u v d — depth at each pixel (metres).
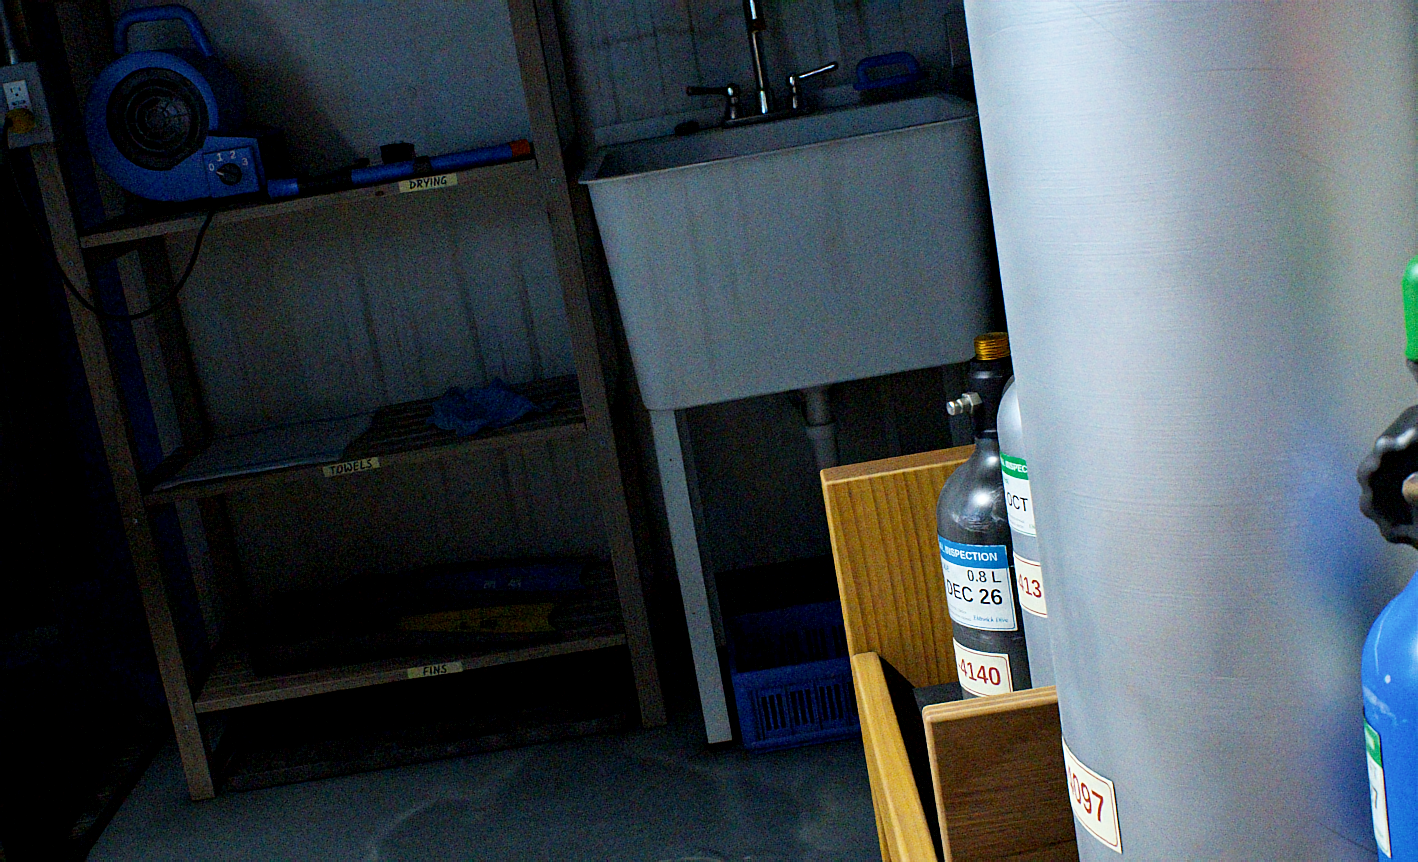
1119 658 0.703
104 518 3.331
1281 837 0.683
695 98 3.168
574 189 3.159
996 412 1.054
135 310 3.242
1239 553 0.660
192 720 2.961
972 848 0.913
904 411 3.293
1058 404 0.695
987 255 2.659
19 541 3.004
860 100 3.110
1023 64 0.662
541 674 3.284
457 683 3.312
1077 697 0.736
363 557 3.347
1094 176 0.650
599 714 3.051
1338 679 0.663
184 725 2.962
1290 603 0.659
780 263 2.634
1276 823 0.682
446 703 3.212
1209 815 0.694
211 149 2.875
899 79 3.073
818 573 3.357
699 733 2.912
